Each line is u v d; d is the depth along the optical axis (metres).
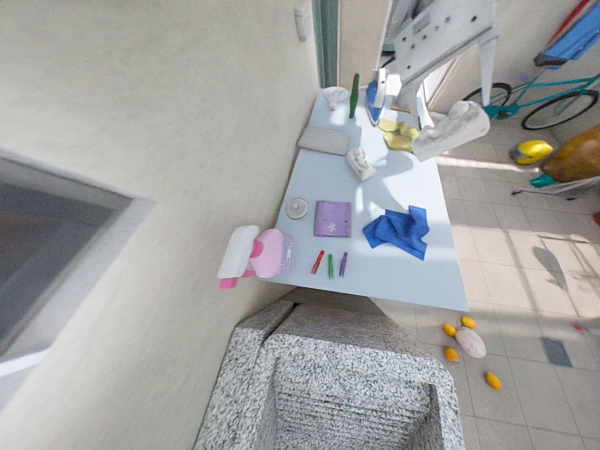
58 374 0.129
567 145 1.378
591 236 1.278
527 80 1.357
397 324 0.534
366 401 0.341
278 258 0.312
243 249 0.214
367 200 0.521
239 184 0.324
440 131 0.297
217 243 0.284
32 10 0.102
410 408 0.334
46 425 0.126
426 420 0.338
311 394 0.344
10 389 0.113
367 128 0.690
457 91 1.781
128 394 0.179
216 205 0.271
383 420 0.356
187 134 0.208
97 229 0.147
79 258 0.151
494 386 0.830
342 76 1.795
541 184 1.447
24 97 0.103
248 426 0.293
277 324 0.451
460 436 0.291
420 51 0.261
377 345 0.365
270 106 0.407
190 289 0.241
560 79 1.561
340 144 0.623
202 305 0.267
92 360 0.147
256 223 0.409
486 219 1.336
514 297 1.069
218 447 0.281
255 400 0.308
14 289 0.122
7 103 0.098
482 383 0.873
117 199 0.172
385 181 0.558
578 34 1.214
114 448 0.172
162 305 0.203
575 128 1.671
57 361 0.128
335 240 0.458
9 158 0.115
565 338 0.970
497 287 1.096
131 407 0.183
